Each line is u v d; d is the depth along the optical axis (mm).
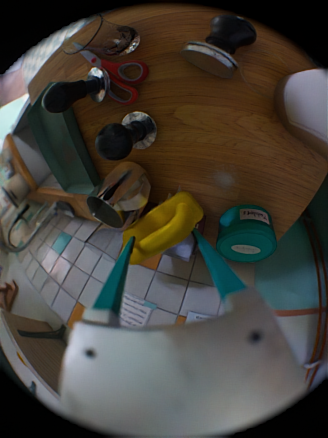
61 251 431
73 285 341
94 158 245
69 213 532
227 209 242
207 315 268
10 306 221
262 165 150
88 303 306
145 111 145
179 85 104
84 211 480
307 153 96
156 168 225
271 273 325
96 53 56
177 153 189
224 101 105
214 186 214
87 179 305
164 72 91
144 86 112
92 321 59
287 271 314
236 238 205
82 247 440
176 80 98
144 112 147
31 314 244
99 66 78
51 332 192
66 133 195
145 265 385
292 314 217
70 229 506
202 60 53
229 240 216
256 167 157
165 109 137
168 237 135
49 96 59
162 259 394
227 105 108
